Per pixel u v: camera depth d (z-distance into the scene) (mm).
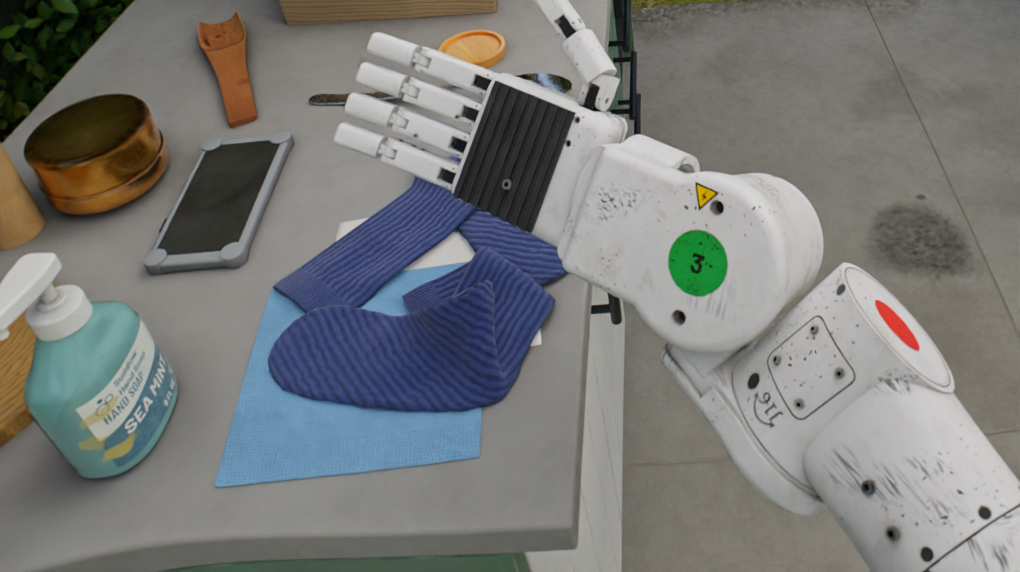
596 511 919
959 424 370
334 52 936
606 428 1084
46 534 488
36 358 476
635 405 1523
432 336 588
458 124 817
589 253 416
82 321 483
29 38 1288
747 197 394
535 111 487
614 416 1199
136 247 686
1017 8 2656
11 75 1272
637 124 1571
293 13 981
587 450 884
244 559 491
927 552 332
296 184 751
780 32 2580
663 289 400
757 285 384
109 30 993
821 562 1272
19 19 1262
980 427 1458
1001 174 2009
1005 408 1487
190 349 597
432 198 720
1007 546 325
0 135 1240
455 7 991
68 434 483
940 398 379
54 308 474
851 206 1933
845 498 364
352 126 525
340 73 900
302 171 766
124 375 502
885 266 1779
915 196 1954
